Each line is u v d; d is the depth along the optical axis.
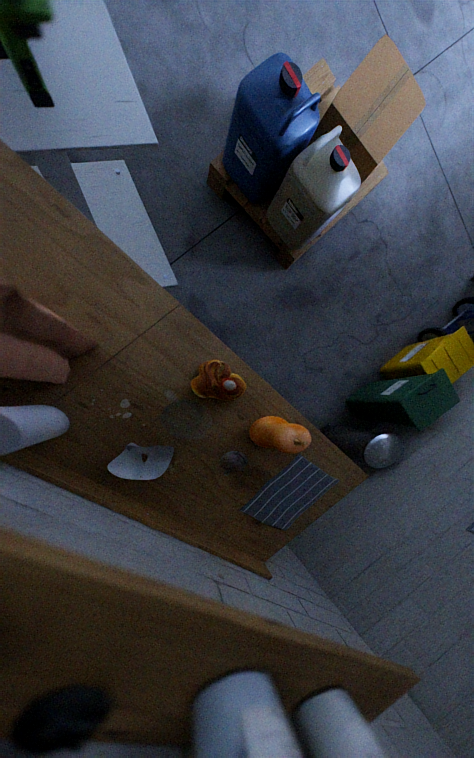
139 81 1.066
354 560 1.267
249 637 0.272
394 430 1.863
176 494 0.805
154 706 0.264
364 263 1.588
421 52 1.316
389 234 1.574
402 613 0.979
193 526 0.862
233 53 1.119
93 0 0.524
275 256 1.420
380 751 0.296
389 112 1.032
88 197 1.127
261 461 0.855
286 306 1.537
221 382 0.687
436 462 1.419
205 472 0.809
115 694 0.243
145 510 0.758
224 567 0.794
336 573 1.275
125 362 0.645
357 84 0.972
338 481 0.977
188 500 0.824
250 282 1.437
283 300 1.521
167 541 0.722
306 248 1.358
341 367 1.779
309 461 0.913
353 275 1.592
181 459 0.772
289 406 0.818
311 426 0.867
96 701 0.220
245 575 0.846
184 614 0.235
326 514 1.625
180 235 1.276
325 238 1.475
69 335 0.476
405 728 0.637
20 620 0.190
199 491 0.825
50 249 0.537
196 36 1.071
